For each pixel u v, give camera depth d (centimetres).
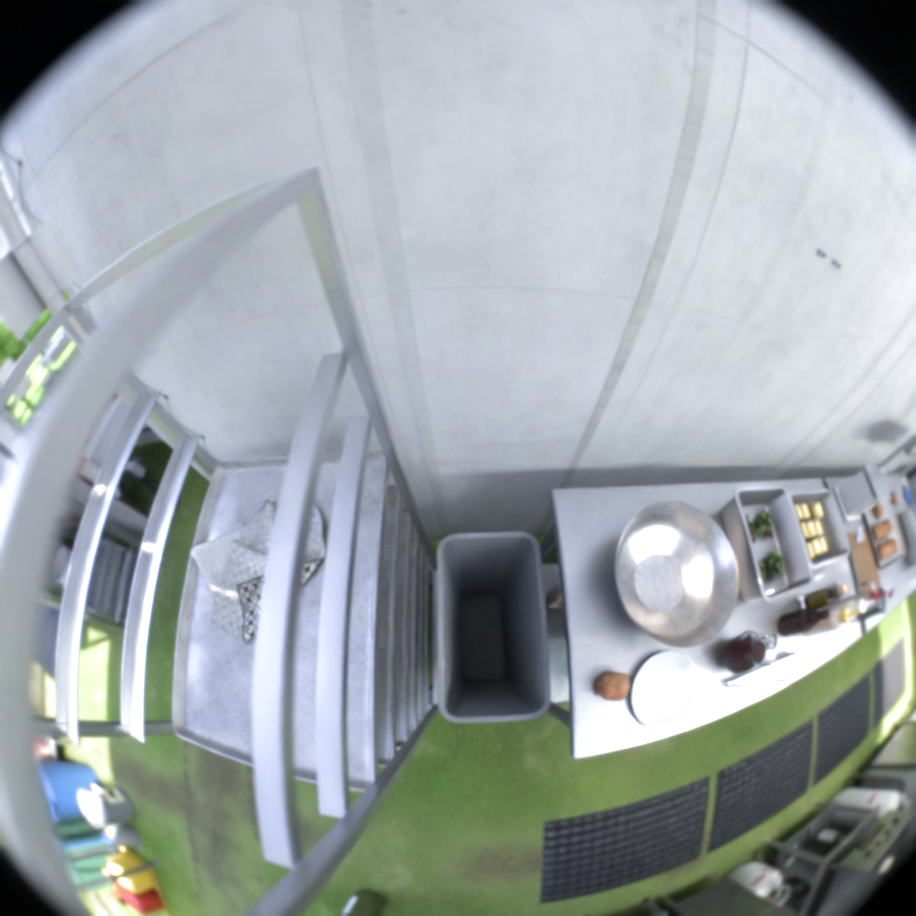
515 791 110.3
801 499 74.0
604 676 58.9
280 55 12.3
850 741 69.7
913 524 57.9
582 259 46.1
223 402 74.2
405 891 79.4
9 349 503.6
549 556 165.6
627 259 44.4
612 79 17.3
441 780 114.8
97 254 28.1
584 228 40.8
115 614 134.8
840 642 51.3
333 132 26.0
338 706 36.1
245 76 13.5
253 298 49.7
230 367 64.4
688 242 38.5
